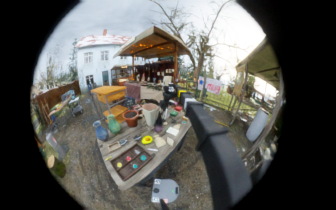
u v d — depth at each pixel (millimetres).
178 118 802
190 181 561
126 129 622
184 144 1233
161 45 1805
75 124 1320
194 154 995
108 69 6577
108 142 453
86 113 2007
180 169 780
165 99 541
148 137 496
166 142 511
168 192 393
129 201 267
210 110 2437
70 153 492
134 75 3460
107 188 347
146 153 413
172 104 602
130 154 393
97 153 848
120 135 545
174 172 744
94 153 820
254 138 554
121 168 286
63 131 828
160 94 1802
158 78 2616
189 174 673
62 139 599
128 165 317
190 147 1150
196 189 411
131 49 1984
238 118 1715
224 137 80
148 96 2163
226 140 74
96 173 493
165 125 697
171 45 1828
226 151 57
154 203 290
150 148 459
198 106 193
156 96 1897
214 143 76
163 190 423
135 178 248
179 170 766
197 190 391
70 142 715
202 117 143
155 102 3083
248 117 1241
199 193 333
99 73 5922
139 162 348
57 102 1690
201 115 150
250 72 968
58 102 1757
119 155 353
